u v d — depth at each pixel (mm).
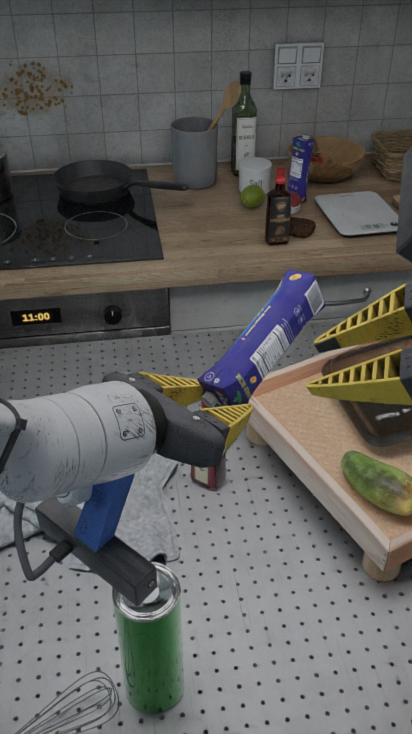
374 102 2003
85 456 476
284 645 941
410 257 448
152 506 1118
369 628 961
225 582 1019
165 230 1697
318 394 600
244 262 1575
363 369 567
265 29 1842
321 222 1733
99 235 1663
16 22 1748
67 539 602
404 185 495
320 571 1034
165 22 1797
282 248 1627
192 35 1825
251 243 1646
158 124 1952
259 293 1654
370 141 2072
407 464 1104
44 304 1563
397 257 1603
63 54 1808
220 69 1887
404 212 469
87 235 1663
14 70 1815
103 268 1552
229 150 2027
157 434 551
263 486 1167
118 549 584
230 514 1119
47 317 1583
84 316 1597
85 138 1947
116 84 1872
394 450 1129
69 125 1919
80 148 1962
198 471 1146
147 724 858
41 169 1981
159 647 779
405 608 986
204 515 1117
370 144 2078
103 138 1954
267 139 2024
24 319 1578
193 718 864
